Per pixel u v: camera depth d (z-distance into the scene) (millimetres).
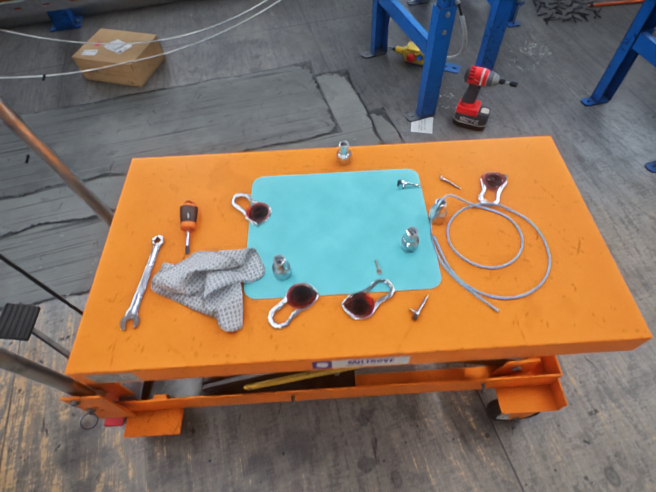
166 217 775
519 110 1739
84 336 645
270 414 1077
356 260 713
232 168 844
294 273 700
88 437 1054
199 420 1072
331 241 736
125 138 1677
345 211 774
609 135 1643
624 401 1079
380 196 793
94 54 1831
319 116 1727
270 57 1994
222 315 627
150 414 943
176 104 1794
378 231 746
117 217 778
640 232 1378
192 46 2061
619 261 1317
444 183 810
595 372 1123
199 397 894
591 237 732
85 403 808
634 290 1259
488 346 624
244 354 624
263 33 2116
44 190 1526
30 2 1536
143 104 1800
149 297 681
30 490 990
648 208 1434
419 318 652
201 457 1023
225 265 676
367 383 969
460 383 912
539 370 978
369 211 773
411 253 719
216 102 1797
